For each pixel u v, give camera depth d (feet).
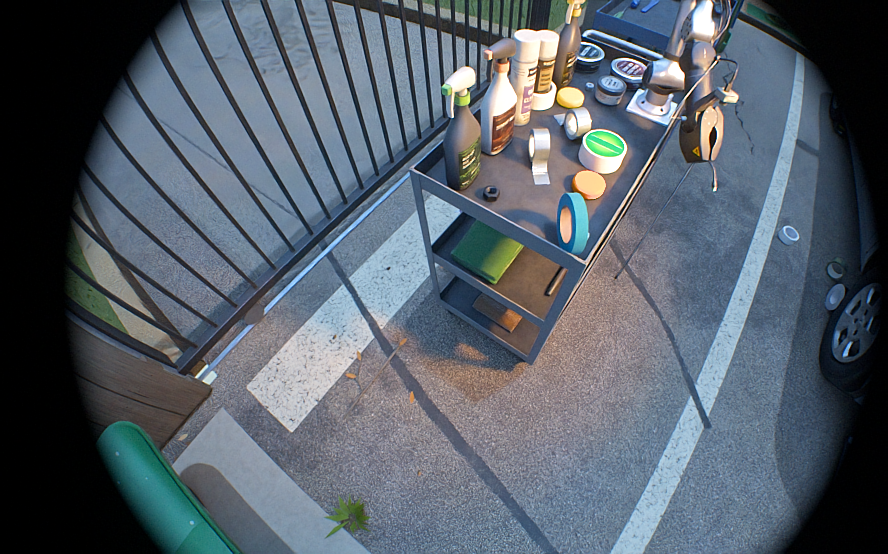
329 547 3.783
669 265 5.632
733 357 4.884
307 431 4.425
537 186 2.863
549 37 2.836
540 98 3.229
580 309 5.259
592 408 4.579
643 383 4.729
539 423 4.494
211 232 5.958
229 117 7.555
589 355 4.923
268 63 8.656
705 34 2.394
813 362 4.811
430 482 4.164
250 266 5.615
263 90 3.440
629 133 3.197
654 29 4.281
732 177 6.637
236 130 7.309
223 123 7.455
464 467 4.247
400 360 4.886
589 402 4.617
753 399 4.585
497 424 4.489
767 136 7.338
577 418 4.521
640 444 4.353
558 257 2.449
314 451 4.310
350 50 8.813
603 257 5.700
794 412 4.468
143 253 5.759
